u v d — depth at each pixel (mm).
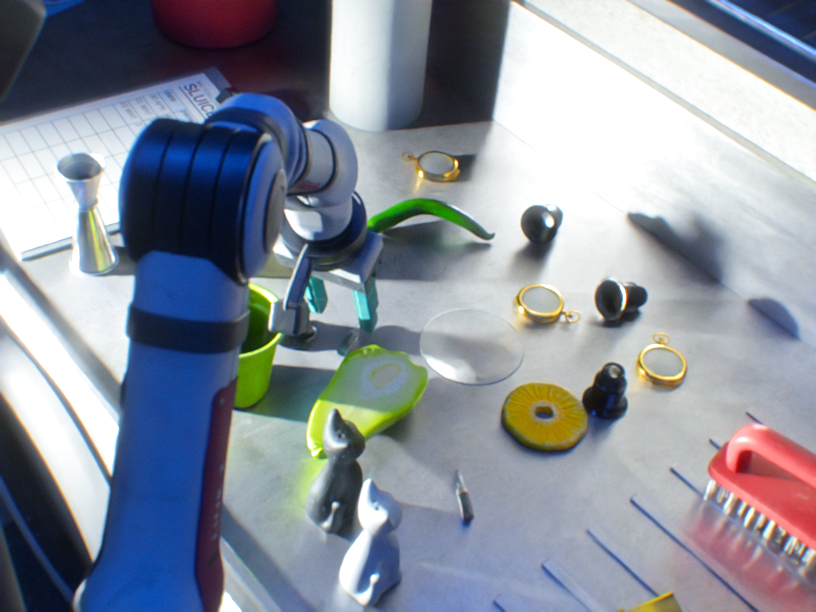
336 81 1342
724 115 1134
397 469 1006
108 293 1134
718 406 1086
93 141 1297
